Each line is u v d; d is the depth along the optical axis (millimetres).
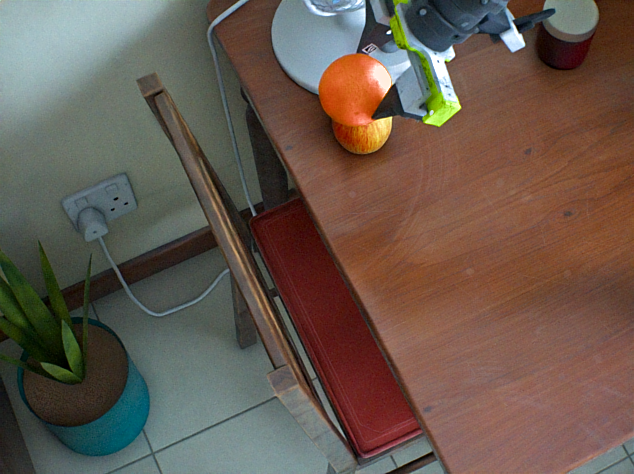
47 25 1342
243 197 1986
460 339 1179
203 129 1725
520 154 1282
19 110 1463
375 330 1189
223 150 1810
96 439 1800
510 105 1314
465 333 1182
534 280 1207
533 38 1359
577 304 1191
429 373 1162
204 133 1737
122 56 1468
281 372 1018
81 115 1541
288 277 1539
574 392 1145
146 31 1446
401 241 1236
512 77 1332
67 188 1688
